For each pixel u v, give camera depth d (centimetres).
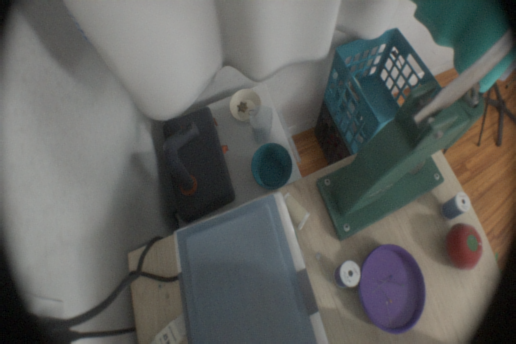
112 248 37.2
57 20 35.8
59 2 37.2
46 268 22.4
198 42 26.0
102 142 43.3
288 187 41.4
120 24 18.8
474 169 128.5
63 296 23.7
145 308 34.4
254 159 74.8
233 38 27.0
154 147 76.0
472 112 25.6
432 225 37.2
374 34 32.3
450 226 36.8
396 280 33.4
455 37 55.3
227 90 97.2
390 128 25.8
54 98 31.5
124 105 59.2
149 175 64.7
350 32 32.7
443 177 38.9
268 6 22.8
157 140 81.5
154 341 31.3
